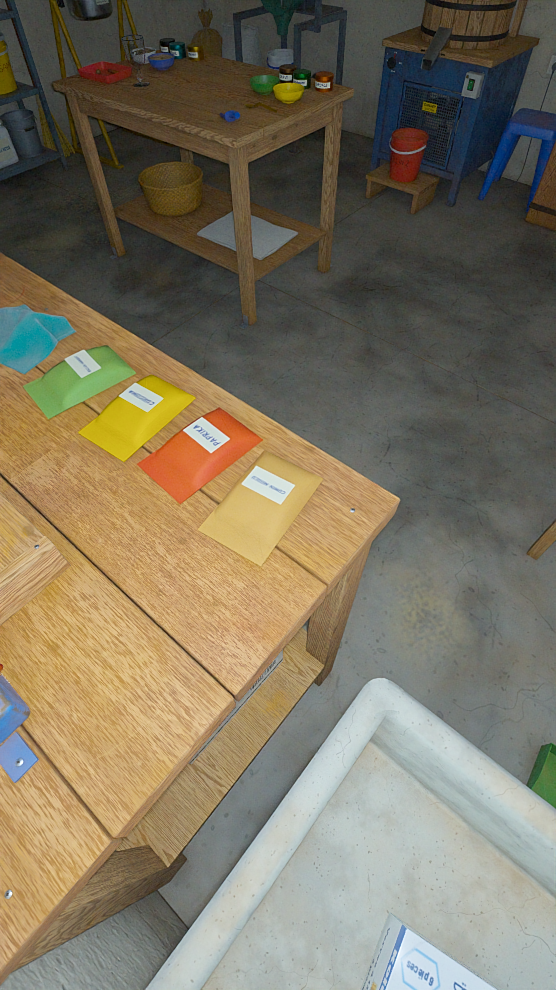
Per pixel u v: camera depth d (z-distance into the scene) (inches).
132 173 127.77
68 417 29.26
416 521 64.05
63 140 132.34
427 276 97.60
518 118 105.06
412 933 17.67
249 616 21.93
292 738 49.20
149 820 37.94
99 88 75.79
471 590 58.32
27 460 27.34
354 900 21.10
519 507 65.15
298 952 20.10
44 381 30.74
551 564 60.19
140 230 109.71
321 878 21.57
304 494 25.20
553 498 65.94
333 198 87.21
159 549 23.96
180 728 19.25
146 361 32.16
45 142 130.38
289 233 89.88
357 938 20.35
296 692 43.48
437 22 95.18
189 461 26.25
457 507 65.26
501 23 93.68
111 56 134.72
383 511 25.12
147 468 26.79
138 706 19.75
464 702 50.99
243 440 27.20
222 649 21.08
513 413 75.27
